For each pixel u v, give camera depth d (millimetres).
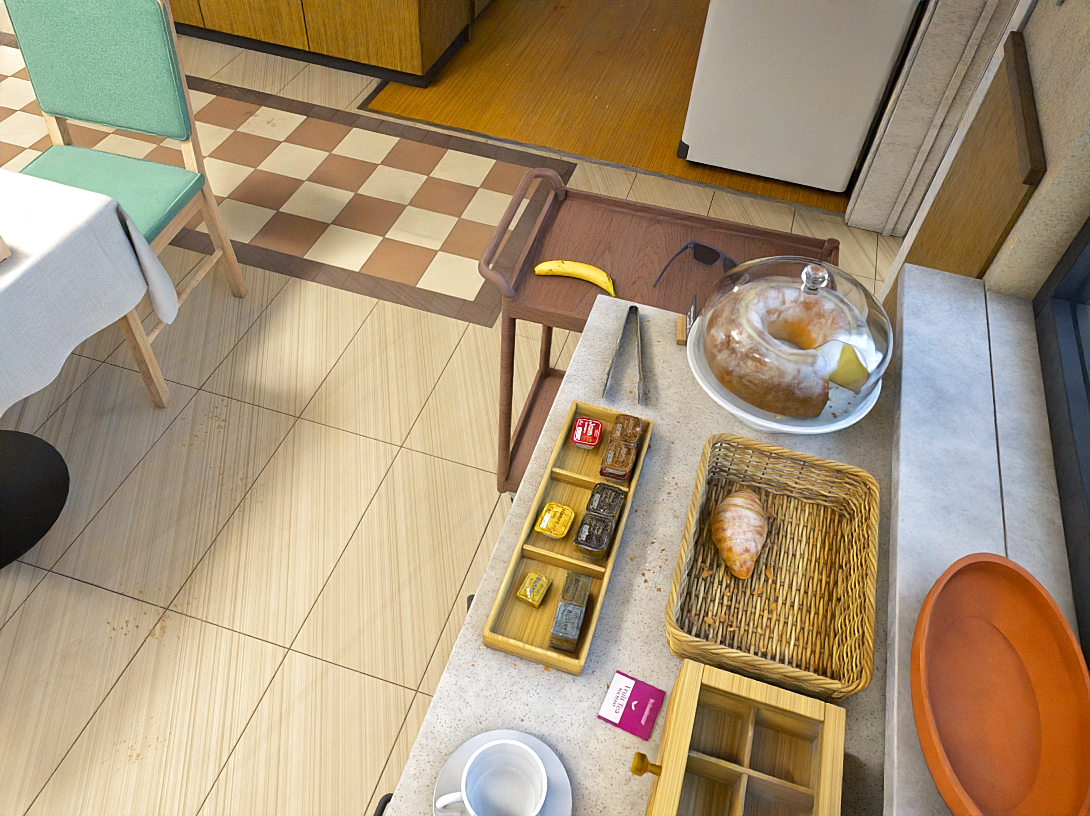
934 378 1212
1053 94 1298
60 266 1614
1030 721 868
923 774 835
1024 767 836
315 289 2673
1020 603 935
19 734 1716
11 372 1562
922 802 817
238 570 1991
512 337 1668
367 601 1957
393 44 3385
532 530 1106
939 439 1134
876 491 1088
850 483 1201
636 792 901
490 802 871
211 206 2337
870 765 936
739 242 1801
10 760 1682
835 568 1096
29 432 2226
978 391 1200
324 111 3393
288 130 3282
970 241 1474
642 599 1055
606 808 888
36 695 1770
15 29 2078
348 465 2217
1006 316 1312
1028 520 1050
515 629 1011
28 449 2174
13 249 1575
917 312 1309
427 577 2009
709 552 1101
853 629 997
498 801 872
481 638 1007
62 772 1673
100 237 1695
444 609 1956
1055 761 832
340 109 3412
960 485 1083
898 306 1348
